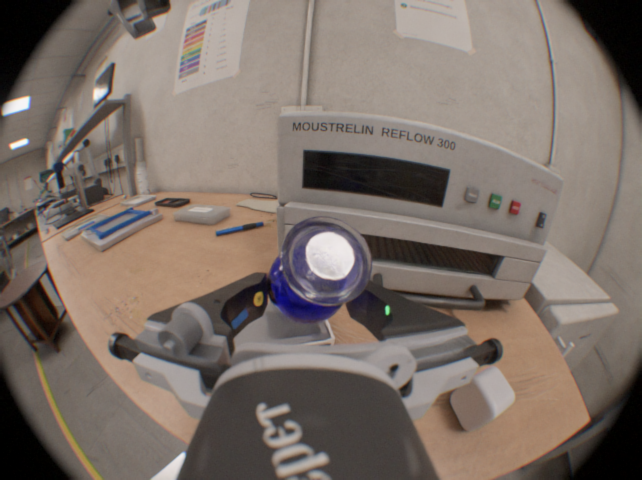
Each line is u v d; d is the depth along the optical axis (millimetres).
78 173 486
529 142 433
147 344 50
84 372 426
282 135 207
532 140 423
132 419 390
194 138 729
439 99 489
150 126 734
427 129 171
